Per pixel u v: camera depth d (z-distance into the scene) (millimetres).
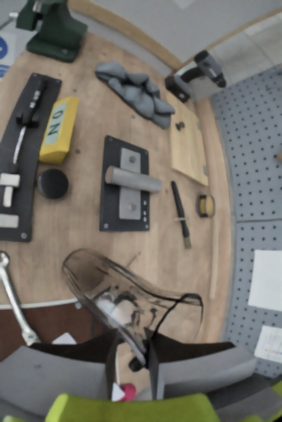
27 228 186
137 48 381
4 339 132
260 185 405
